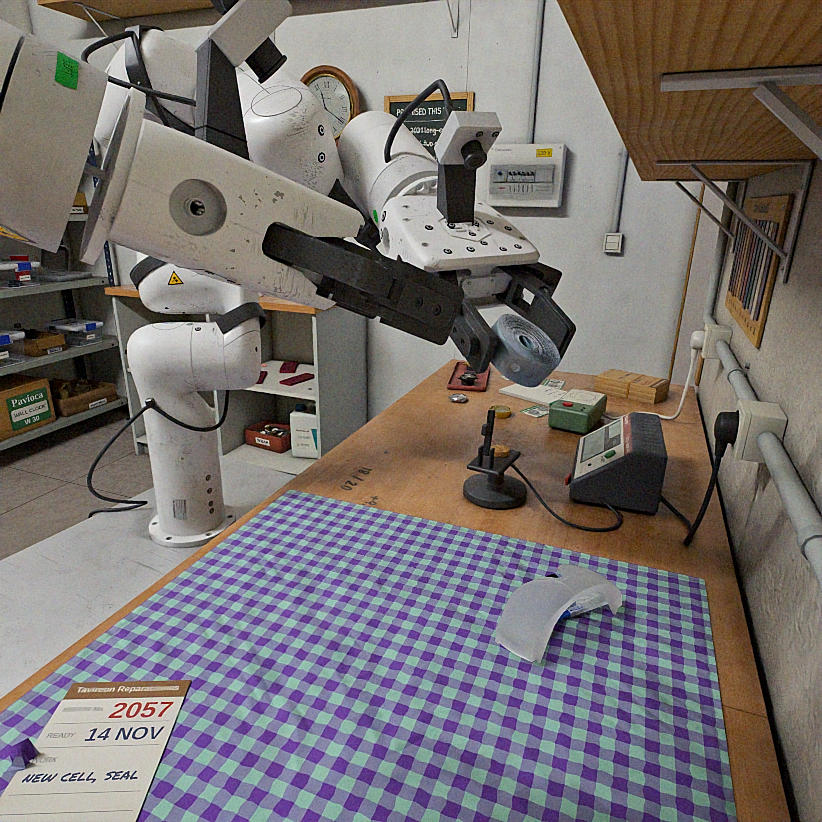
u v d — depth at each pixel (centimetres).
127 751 46.2
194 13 273.1
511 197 238.0
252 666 55.0
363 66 252.0
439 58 239.8
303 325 301.9
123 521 90.5
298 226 24.4
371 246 51.8
